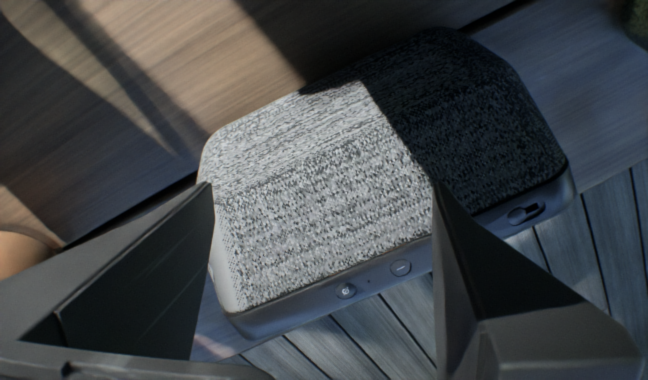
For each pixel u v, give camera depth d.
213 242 0.214
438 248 0.124
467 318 0.086
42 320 0.080
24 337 0.075
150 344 0.113
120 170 0.264
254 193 0.209
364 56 0.246
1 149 0.247
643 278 1.607
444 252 0.114
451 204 0.123
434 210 0.133
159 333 0.117
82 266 0.098
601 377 0.066
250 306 0.211
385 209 0.202
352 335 1.547
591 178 0.309
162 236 0.119
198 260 0.138
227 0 0.222
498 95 0.195
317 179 0.205
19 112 0.237
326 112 0.213
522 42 0.251
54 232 0.281
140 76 0.237
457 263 0.096
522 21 0.245
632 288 1.628
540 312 0.078
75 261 0.100
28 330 0.077
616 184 1.341
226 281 0.213
